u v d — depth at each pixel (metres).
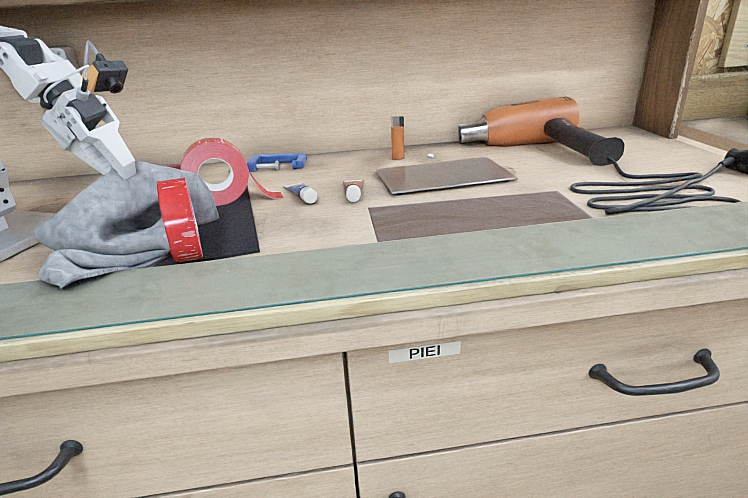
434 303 0.466
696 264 0.491
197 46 0.853
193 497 0.551
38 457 0.494
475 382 0.535
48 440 0.487
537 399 0.561
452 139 0.993
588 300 0.479
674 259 0.491
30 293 0.491
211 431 0.512
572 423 0.587
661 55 0.928
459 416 0.555
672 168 0.785
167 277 0.506
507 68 0.946
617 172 0.782
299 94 0.912
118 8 0.811
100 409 0.479
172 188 0.528
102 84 0.589
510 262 0.497
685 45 0.869
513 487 0.625
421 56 0.914
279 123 0.930
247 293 0.470
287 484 0.563
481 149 0.936
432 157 0.901
